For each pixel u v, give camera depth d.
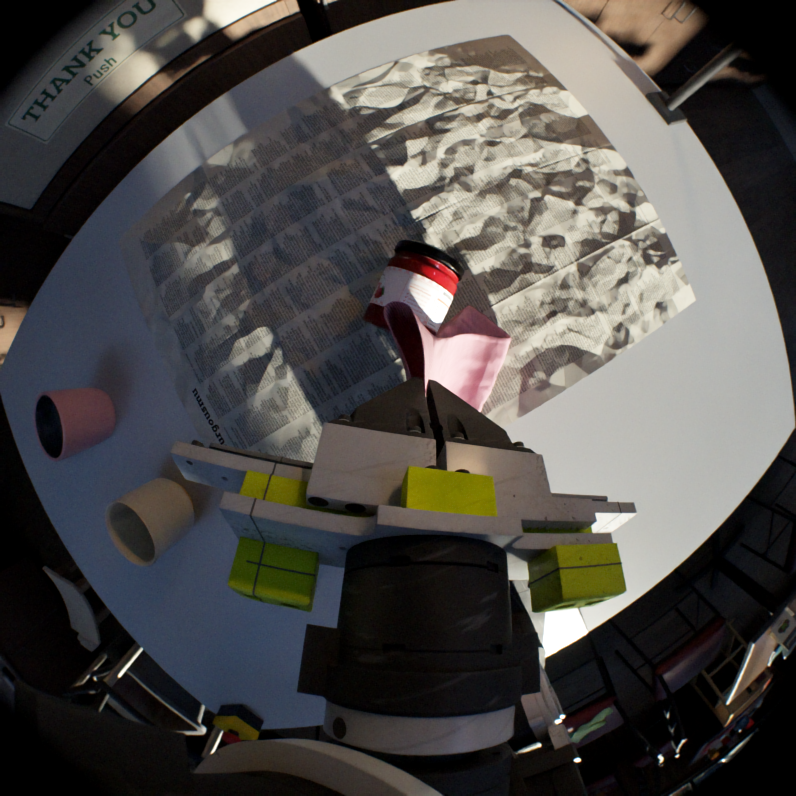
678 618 1.210
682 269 0.300
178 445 0.114
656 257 0.301
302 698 0.408
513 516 0.106
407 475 0.101
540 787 0.120
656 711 1.371
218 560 0.373
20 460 1.269
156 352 0.341
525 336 0.322
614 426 0.330
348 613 0.085
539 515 0.107
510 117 0.288
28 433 0.373
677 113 0.250
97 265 0.330
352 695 0.062
